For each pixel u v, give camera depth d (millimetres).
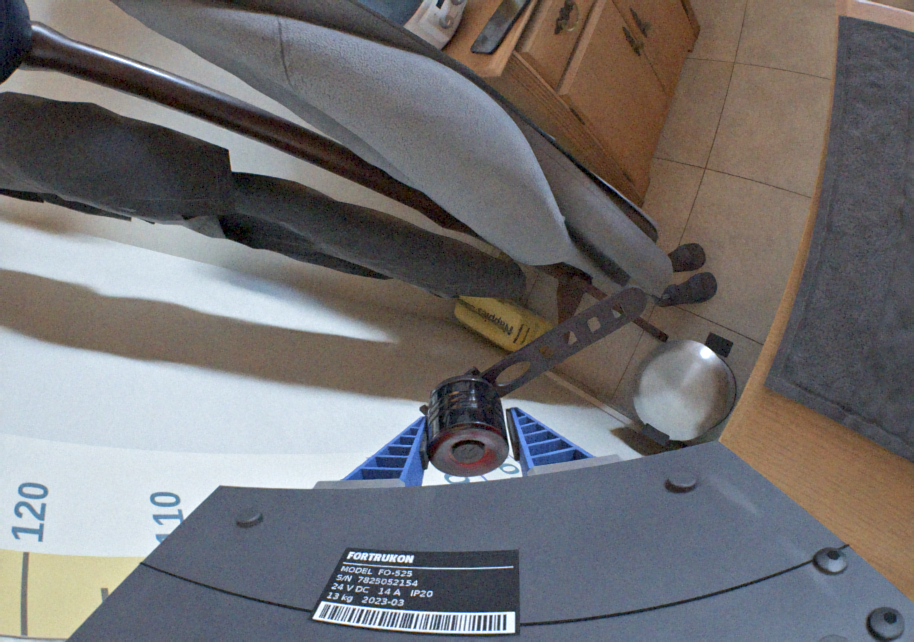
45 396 206
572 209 636
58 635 79
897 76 110
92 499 164
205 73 612
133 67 281
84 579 116
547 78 692
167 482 220
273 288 841
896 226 119
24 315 261
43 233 453
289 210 427
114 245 596
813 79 758
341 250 505
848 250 139
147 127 265
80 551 128
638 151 1000
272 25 273
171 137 285
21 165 184
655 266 834
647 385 767
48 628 78
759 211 882
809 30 747
